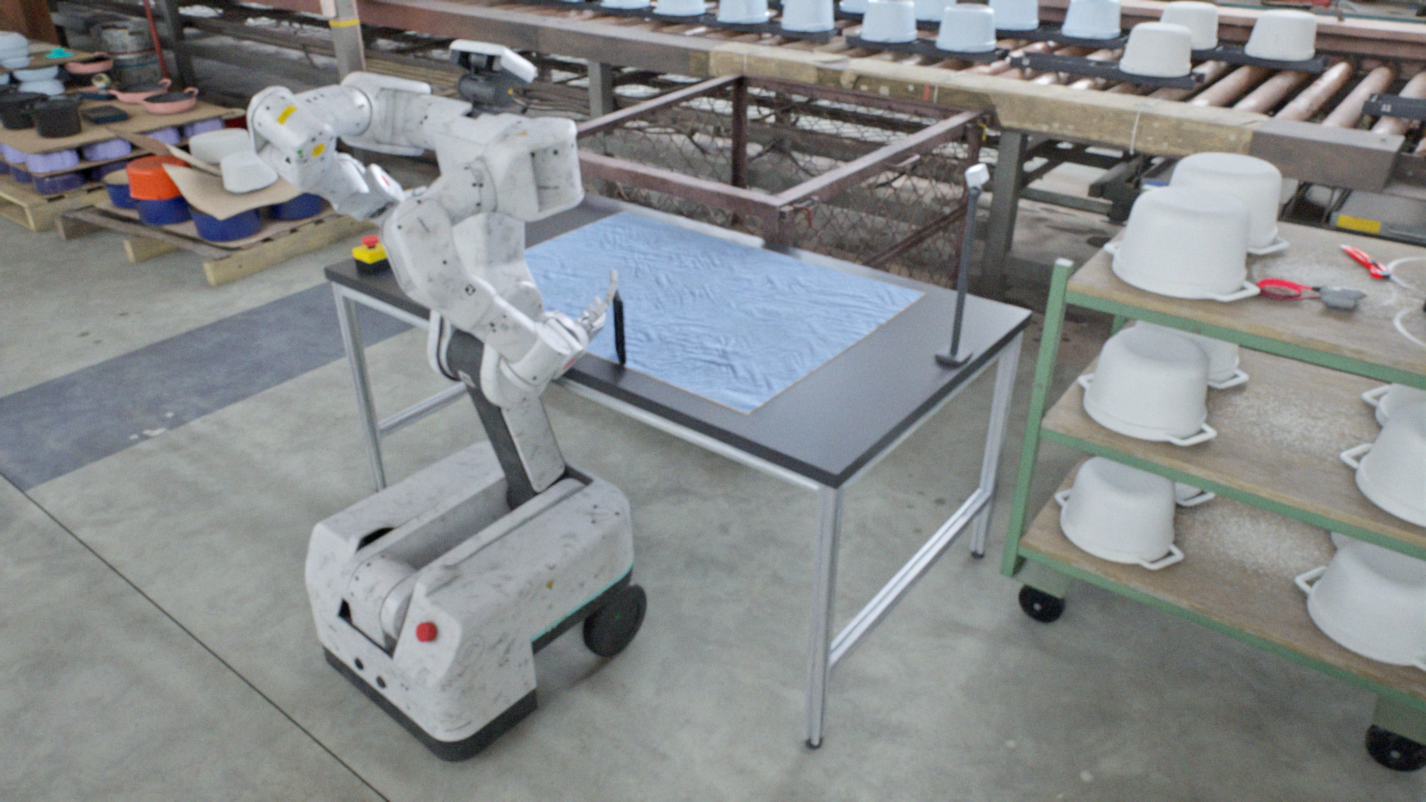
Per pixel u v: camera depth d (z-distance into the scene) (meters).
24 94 5.168
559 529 2.144
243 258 4.309
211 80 8.012
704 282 2.472
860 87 3.882
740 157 4.350
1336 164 3.002
